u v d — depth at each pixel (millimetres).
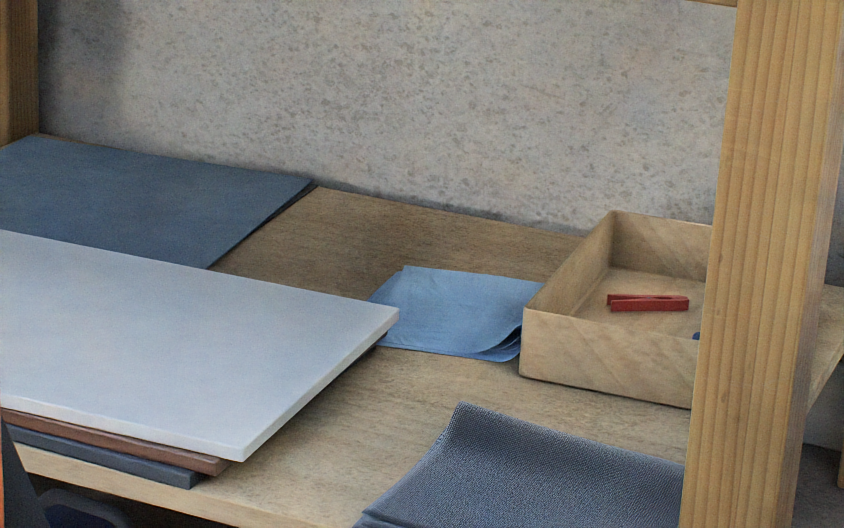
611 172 1960
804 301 1157
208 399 1460
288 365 1526
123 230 1881
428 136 2028
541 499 1406
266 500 1393
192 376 1497
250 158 2121
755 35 1118
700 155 1917
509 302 1761
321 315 1624
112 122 2178
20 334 1554
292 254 1858
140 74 2144
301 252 1864
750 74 1126
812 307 1185
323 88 2060
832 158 1153
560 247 1916
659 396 1579
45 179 2009
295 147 2095
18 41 2111
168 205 1955
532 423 1484
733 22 1864
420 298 1759
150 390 1469
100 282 1666
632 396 1588
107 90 2167
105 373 1493
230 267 1817
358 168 2072
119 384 1476
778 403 1180
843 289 1851
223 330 1584
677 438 1526
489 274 1837
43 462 1448
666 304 1761
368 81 2037
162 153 2164
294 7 2045
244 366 1519
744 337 1176
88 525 1616
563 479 1430
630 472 1427
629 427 1540
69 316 1593
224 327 1589
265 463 1447
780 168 1136
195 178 2038
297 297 1659
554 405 1571
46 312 1598
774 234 1150
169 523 1731
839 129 1156
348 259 1853
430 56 2000
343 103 2056
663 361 1569
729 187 1152
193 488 1404
